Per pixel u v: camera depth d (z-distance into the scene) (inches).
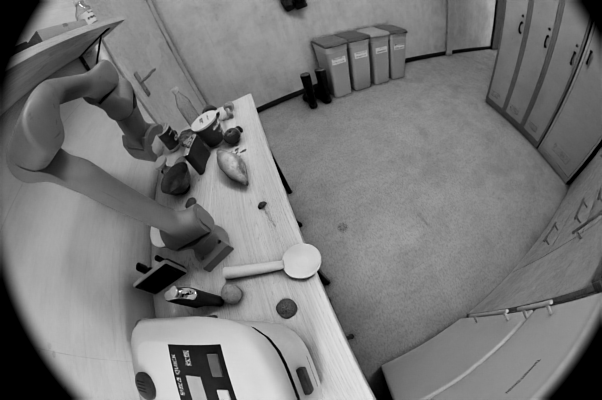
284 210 19.54
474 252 35.37
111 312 9.84
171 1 37.56
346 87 73.50
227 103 31.08
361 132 62.90
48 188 7.63
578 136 23.73
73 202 10.43
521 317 10.94
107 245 13.32
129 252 16.16
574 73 18.29
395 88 73.30
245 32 56.28
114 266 13.09
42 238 5.87
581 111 20.26
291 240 17.67
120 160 19.58
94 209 13.11
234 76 66.77
